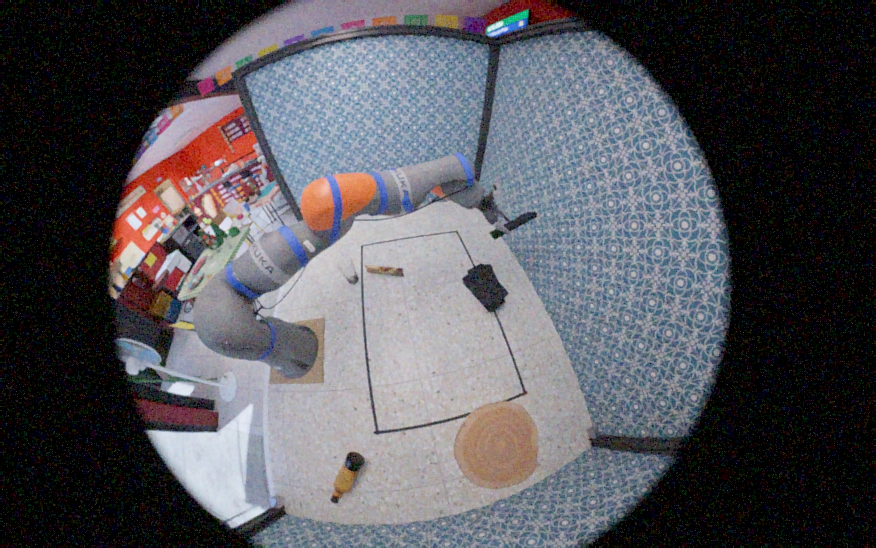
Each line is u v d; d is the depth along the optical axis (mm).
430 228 1019
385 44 364
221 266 988
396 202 424
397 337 656
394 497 326
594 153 305
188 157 2285
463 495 325
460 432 439
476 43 376
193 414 592
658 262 211
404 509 300
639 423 207
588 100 230
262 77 309
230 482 493
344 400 517
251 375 1153
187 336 1266
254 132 483
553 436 403
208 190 2425
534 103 416
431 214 1103
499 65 444
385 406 512
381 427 470
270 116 478
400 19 793
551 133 420
